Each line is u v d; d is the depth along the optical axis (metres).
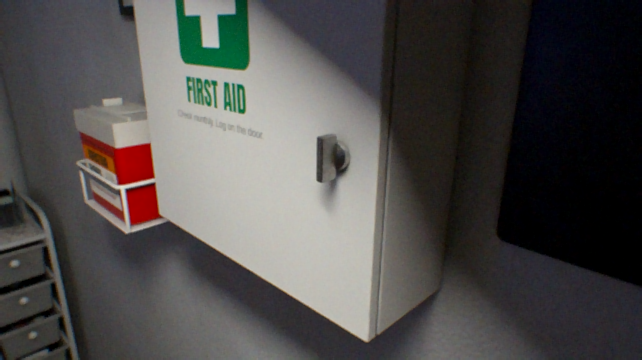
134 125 0.635
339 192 0.328
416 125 0.319
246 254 0.445
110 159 0.650
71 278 1.578
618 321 0.317
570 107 0.301
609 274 0.309
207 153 0.453
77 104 1.076
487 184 0.365
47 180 1.491
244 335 0.733
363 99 0.291
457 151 0.377
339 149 0.309
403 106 0.301
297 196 0.364
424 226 0.367
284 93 0.346
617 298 0.314
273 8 0.332
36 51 1.225
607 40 0.277
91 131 0.683
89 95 1.001
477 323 0.403
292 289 0.401
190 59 0.434
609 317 0.321
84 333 1.638
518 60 0.325
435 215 0.377
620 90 0.279
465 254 0.395
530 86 0.317
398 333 0.477
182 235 0.817
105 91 0.925
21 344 1.501
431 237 0.381
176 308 0.923
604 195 0.299
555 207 0.324
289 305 0.616
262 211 0.406
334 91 0.308
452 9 0.316
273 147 0.372
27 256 1.446
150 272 0.984
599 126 0.292
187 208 0.516
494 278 0.380
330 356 0.575
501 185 0.356
